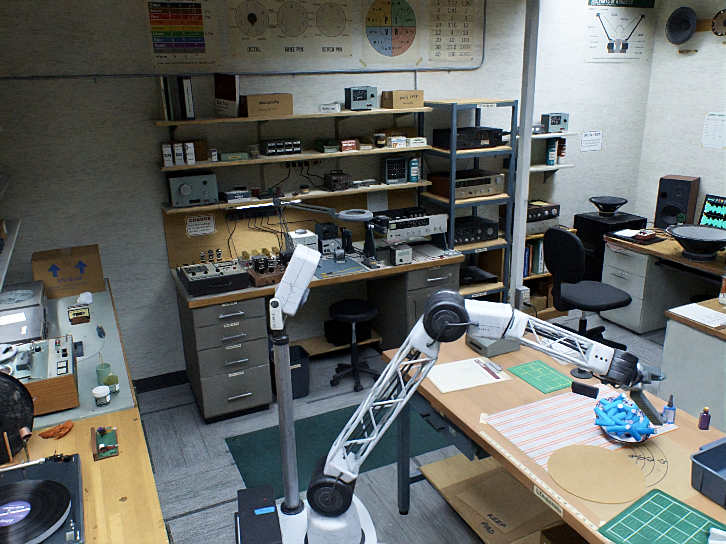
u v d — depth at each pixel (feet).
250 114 12.459
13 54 11.138
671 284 16.088
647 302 15.879
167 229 13.071
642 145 18.401
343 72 13.856
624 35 16.953
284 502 7.339
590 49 16.596
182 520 9.888
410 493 10.391
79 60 11.604
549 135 15.914
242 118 12.308
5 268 8.732
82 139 11.994
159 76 12.211
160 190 12.879
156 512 5.915
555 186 17.416
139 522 5.788
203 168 13.129
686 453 6.617
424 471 9.803
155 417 12.882
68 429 7.187
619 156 18.141
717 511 5.754
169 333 13.814
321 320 15.387
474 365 8.650
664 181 16.778
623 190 18.595
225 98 12.581
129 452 6.868
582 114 17.112
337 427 12.347
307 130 13.873
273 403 13.318
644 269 15.565
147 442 12.011
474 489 9.312
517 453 6.687
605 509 5.813
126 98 12.124
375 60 14.082
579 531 5.695
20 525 5.314
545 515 8.760
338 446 6.273
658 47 17.407
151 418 12.848
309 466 11.148
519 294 9.528
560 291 14.518
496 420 7.307
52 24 11.264
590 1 16.168
